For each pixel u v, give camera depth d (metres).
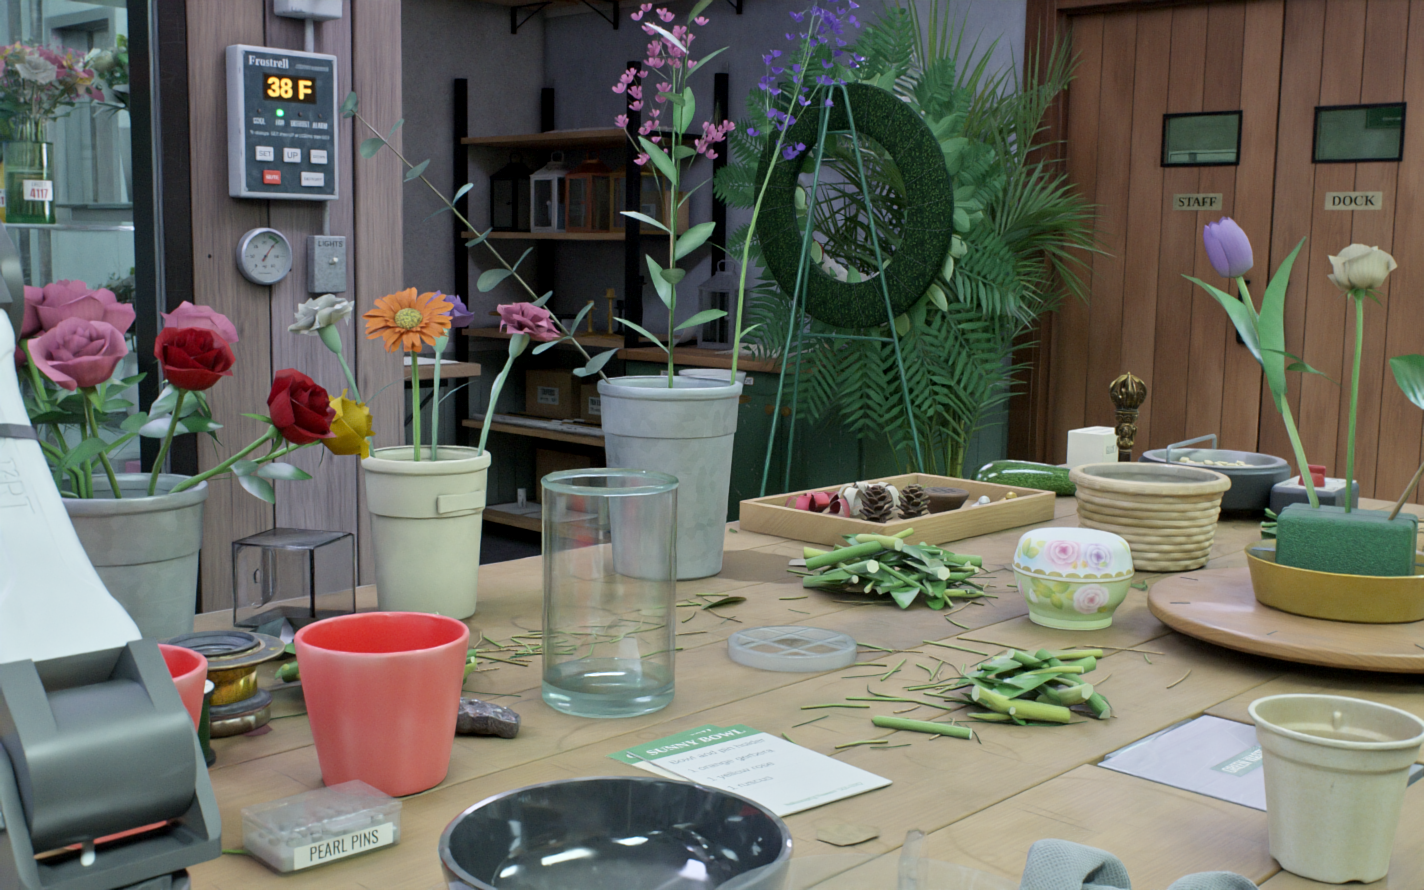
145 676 0.633
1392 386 4.366
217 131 2.980
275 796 0.946
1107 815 0.938
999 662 1.183
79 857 0.622
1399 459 4.369
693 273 6.116
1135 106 4.838
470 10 6.320
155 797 0.621
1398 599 1.277
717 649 1.308
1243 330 1.396
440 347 1.457
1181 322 4.790
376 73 3.217
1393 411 4.370
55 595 0.640
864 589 1.466
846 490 1.906
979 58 5.128
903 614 1.445
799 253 3.950
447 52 6.259
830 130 3.810
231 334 1.277
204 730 0.996
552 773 0.996
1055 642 1.351
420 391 6.323
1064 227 4.433
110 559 1.132
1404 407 4.348
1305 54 4.460
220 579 3.080
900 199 4.370
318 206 3.160
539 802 0.802
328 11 3.057
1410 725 0.864
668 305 1.492
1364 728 0.891
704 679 1.217
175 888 0.618
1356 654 1.201
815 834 0.900
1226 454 2.109
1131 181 4.868
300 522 3.203
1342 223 4.426
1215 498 1.652
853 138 3.735
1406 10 4.259
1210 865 0.864
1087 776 1.008
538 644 1.309
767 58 1.543
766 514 1.831
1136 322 4.895
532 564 1.641
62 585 0.644
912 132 3.639
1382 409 4.391
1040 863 0.722
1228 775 1.017
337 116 3.171
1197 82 4.691
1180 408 4.815
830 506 1.888
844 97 3.729
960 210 3.647
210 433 1.196
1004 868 0.855
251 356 3.081
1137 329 4.895
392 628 1.017
